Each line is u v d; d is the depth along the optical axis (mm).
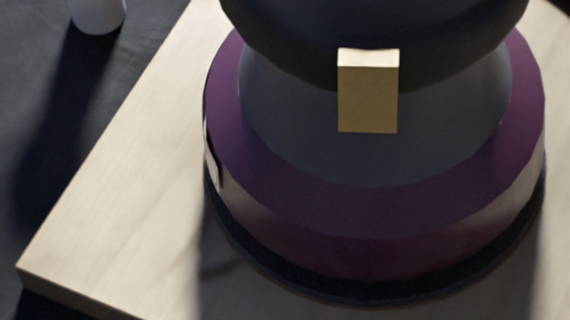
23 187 547
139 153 535
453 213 466
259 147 473
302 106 450
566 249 506
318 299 497
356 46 389
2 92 572
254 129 475
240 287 502
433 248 473
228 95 488
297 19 393
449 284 492
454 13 391
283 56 400
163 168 531
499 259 501
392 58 386
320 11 391
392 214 463
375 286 490
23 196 544
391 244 467
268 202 472
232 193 487
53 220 520
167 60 559
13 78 576
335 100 440
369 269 477
